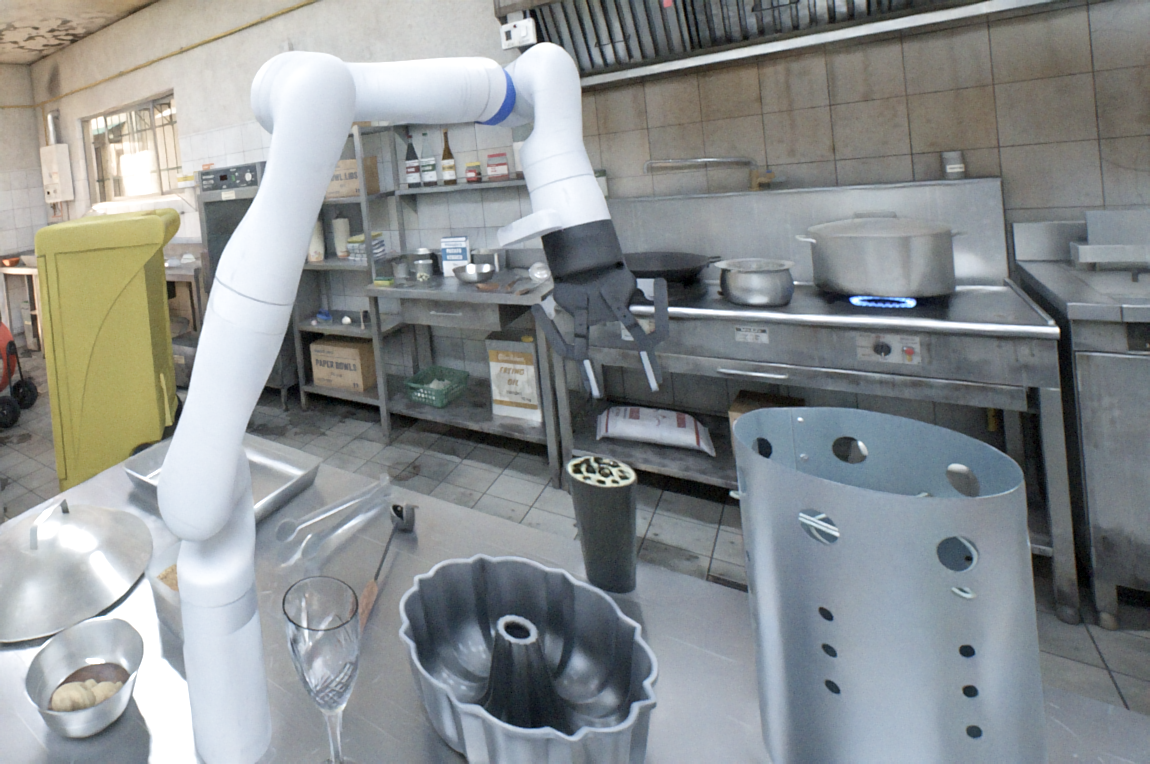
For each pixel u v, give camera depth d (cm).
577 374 309.0
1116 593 162.9
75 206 648.7
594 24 270.7
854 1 217.5
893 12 213.6
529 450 299.4
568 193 67.0
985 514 47.6
